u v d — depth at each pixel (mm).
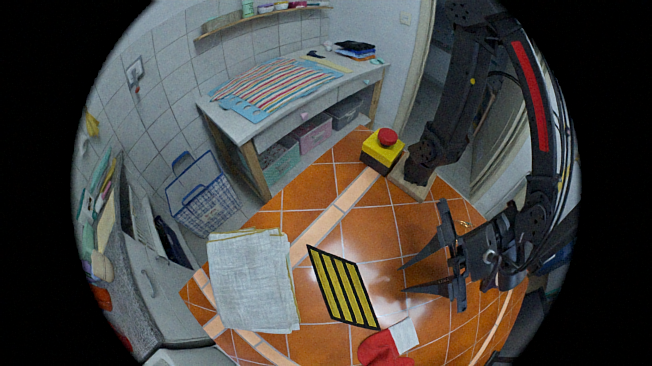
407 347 210
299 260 309
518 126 595
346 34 1081
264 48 905
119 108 282
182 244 981
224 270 269
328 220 348
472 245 118
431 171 329
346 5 820
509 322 146
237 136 601
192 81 681
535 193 78
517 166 715
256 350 208
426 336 220
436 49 1916
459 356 158
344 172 402
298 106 709
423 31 674
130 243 297
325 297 275
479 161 1323
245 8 477
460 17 74
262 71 865
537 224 70
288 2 645
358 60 971
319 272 297
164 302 297
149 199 779
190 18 314
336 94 877
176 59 474
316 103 811
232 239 304
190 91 715
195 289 256
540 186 71
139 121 489
